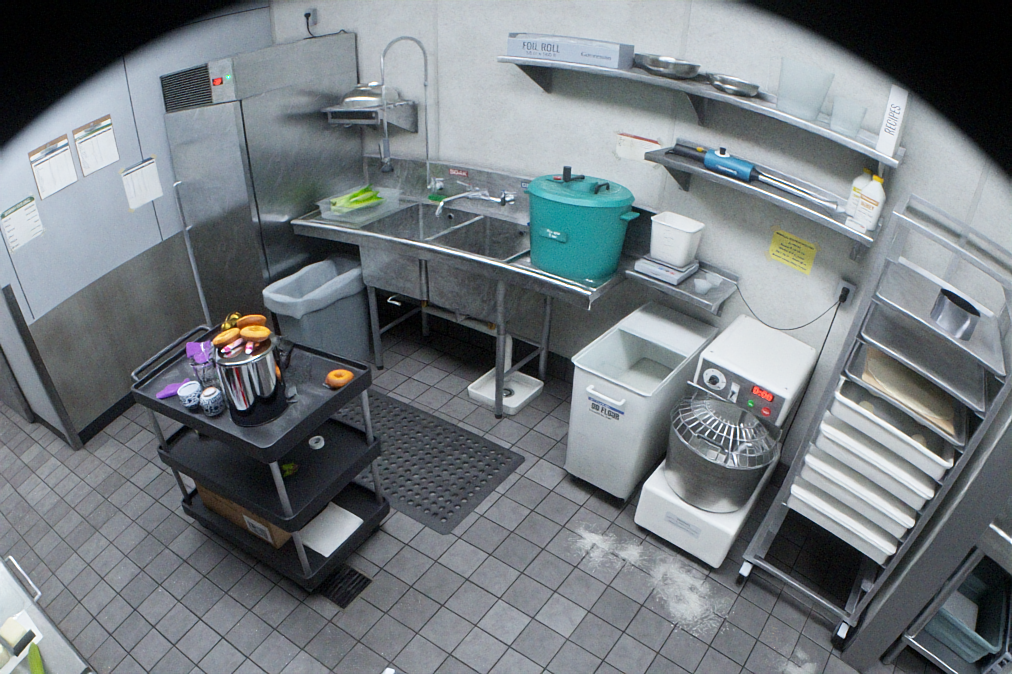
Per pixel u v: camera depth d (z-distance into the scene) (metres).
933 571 1.837
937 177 1.277
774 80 1.353
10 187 1.623
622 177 2.107
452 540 2.684
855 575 2.672
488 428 3.046
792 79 1.306
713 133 1.705
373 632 2.456
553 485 2.856
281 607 2.508
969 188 1.217
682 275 2.131
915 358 1.477
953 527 1.663
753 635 2.488
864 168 1.400
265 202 2.395
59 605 2.513
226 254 2.722
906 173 1.353
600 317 2.814
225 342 1.628
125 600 2.526
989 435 1.480
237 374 1.656
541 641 2.450
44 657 1.331
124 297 2.695
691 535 2.521
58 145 1.662
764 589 2.605
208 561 2.625
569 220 1.976
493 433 3.027
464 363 3.338
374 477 2.393
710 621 2.515
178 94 1.849
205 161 2.187
